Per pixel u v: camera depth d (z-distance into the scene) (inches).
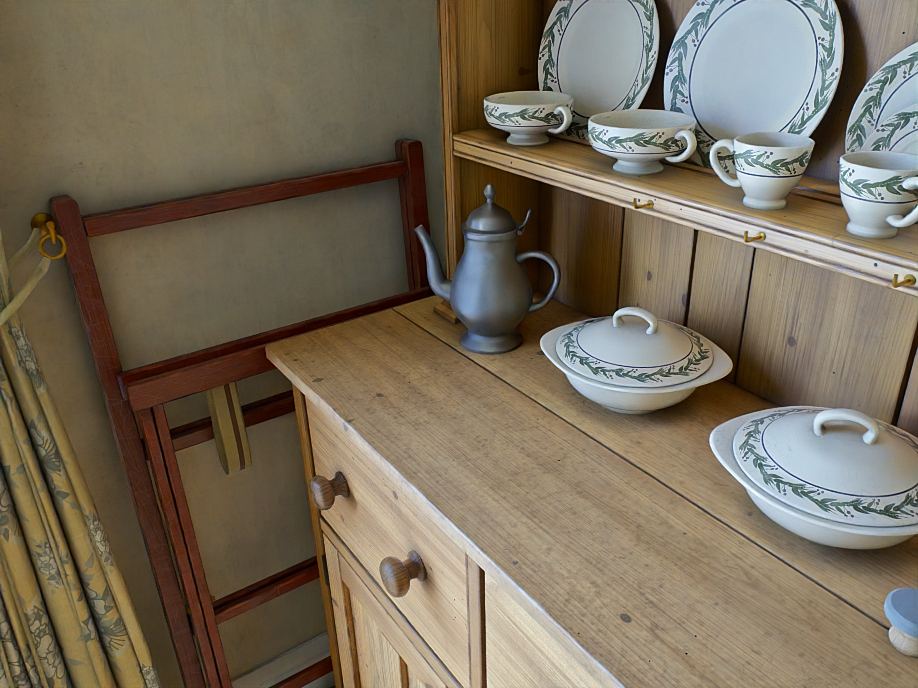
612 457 34.85
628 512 31.39
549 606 26.99
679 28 35.97
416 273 56.68
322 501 42.93
